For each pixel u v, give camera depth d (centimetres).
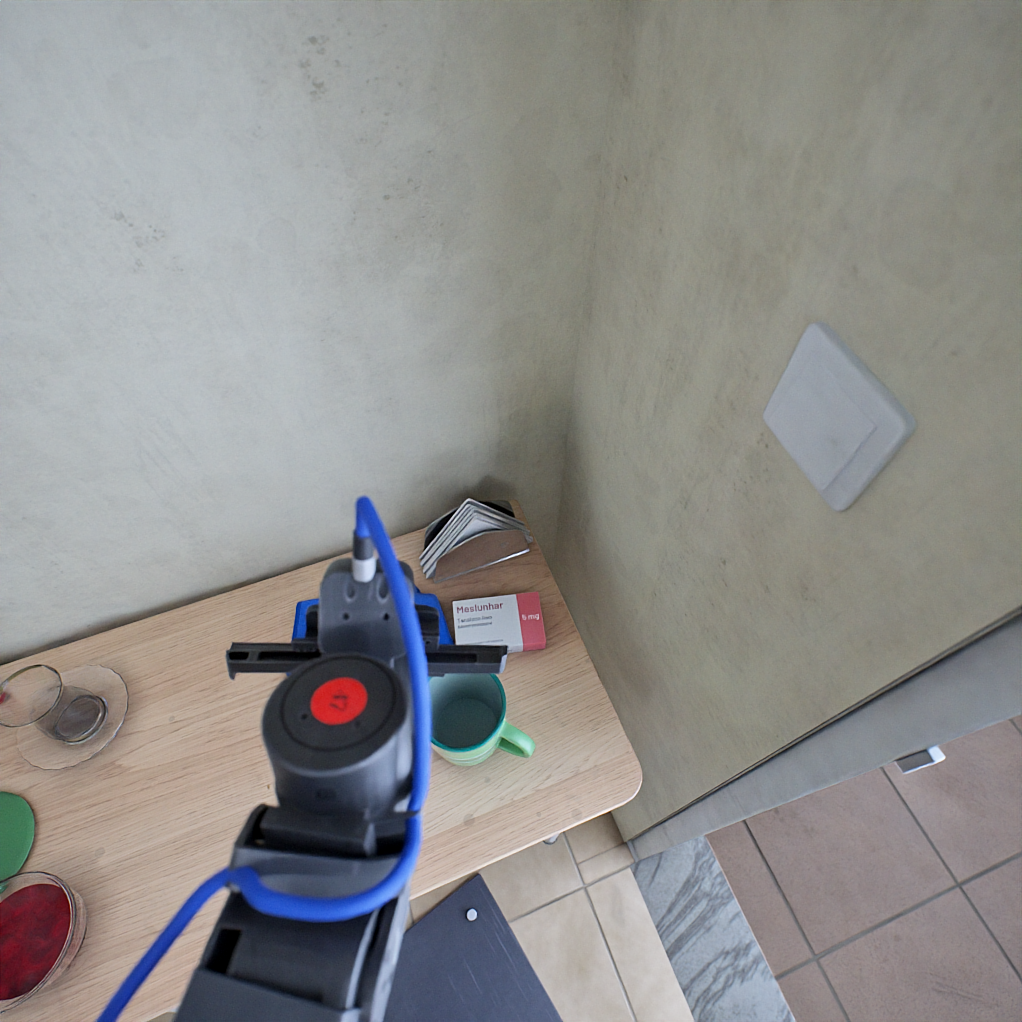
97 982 60.9
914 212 28.7
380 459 74.4
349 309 56.4
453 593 81.4
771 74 34.0
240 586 85.0
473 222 54.0
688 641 67.9
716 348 46.2
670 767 87.7
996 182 25.2
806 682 48.8
